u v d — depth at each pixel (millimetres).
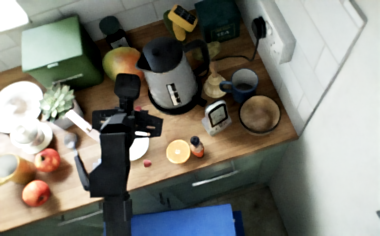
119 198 523
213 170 1070
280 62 765
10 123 1057
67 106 942
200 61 1059
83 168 948
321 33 576
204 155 924
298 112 839
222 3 1000
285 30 713
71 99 962
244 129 890
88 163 967
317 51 615
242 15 1088
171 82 848
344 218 781
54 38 954
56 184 954
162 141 961
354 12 459
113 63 973
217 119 891
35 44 955
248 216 1694
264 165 1232
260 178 1469
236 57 1046
